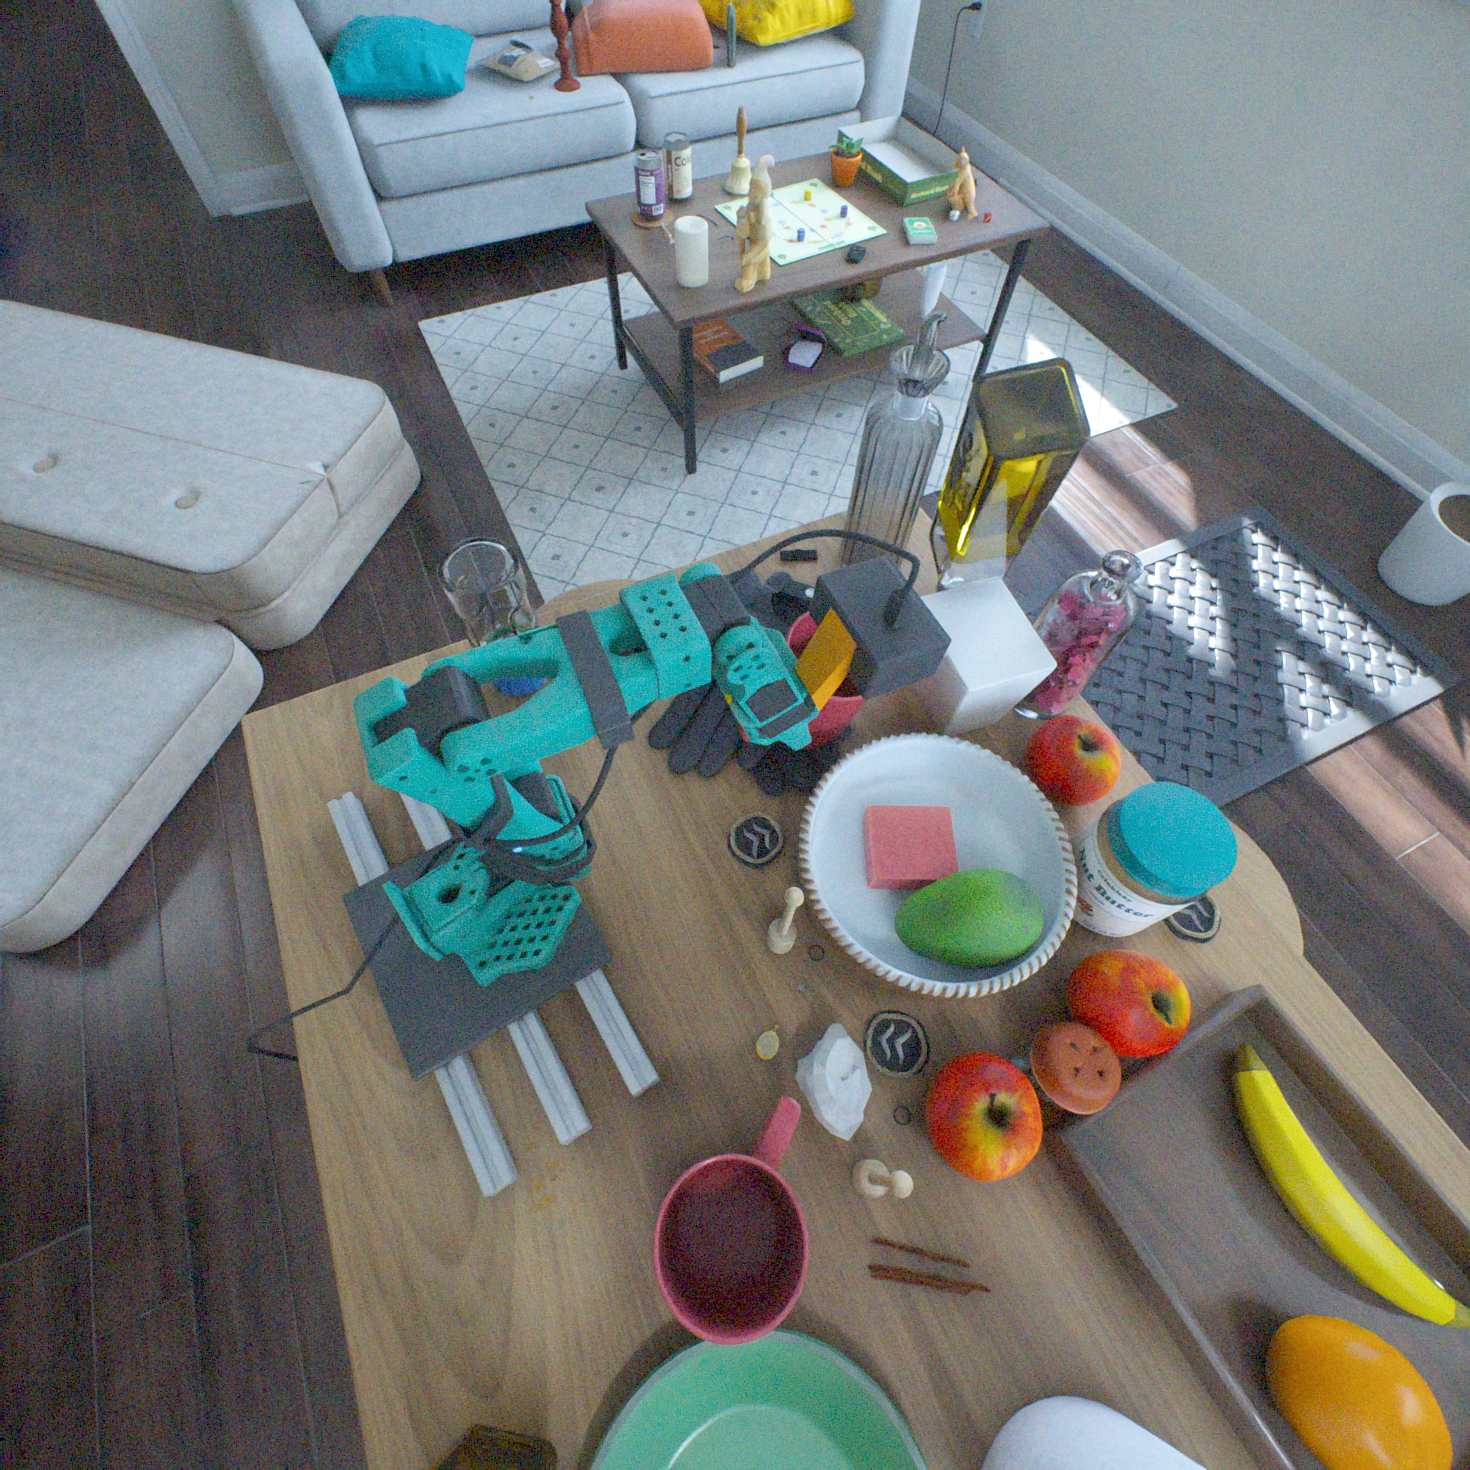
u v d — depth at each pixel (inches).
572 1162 18.57
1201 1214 18.13
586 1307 17.10
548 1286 17.28
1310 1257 17.73
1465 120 63.46
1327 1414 14.60
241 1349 39.53
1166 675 63.30
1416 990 50.46
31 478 59.74
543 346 85.51
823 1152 18.80
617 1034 19.48
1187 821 18.78
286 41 69.49
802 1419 16.03
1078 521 72.99
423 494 72.98
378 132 74.97
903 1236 17.93
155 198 101.30
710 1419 16.00
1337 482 76.73
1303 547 71.14
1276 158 76.90
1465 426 71.03
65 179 103.46
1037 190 103.45
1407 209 69.02
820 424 79.41
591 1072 19.63
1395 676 63.71
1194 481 76.34
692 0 82.70
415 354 84.57
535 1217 17.96
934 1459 15.90
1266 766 58.65
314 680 61.49
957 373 84.54
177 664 56.35
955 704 22.73
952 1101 17.43
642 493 73.40
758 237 59.18
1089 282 95.40
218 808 55.44
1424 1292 16.57
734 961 21.19
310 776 23.90
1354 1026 20.63
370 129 75.25
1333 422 80.66
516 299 90.29
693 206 68.95
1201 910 22.13
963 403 81.77
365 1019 20.18
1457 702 62.80
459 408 79.50
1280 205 78.13
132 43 83.95
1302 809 57.31
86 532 56.70
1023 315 90.84
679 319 59.74
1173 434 80.14
